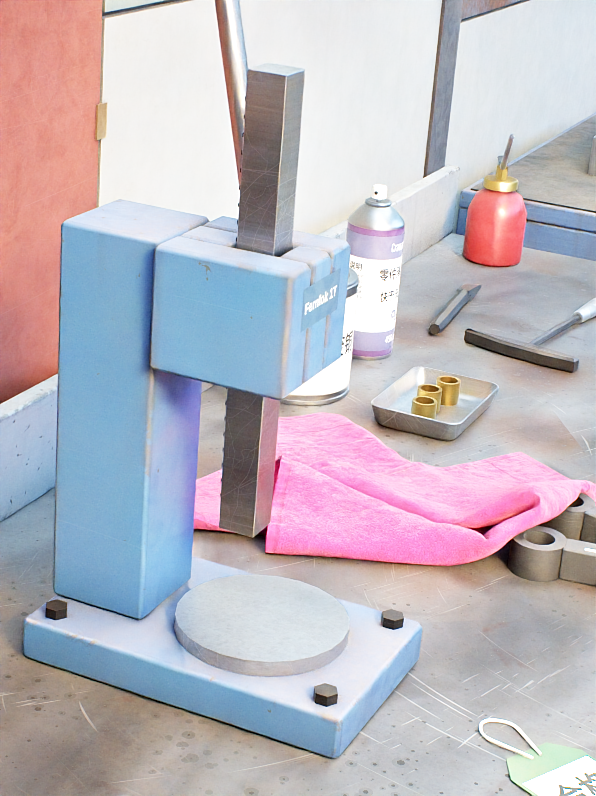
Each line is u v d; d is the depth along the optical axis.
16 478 1.431
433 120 2.503
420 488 1.515
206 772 1.104
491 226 2.238
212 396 1.736
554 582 1.400
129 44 1.638
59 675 1.203
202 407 1.705
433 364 1.879
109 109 1.631
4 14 1.432
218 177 1.887
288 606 1.229
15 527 1.419
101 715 1.158
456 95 2.593
